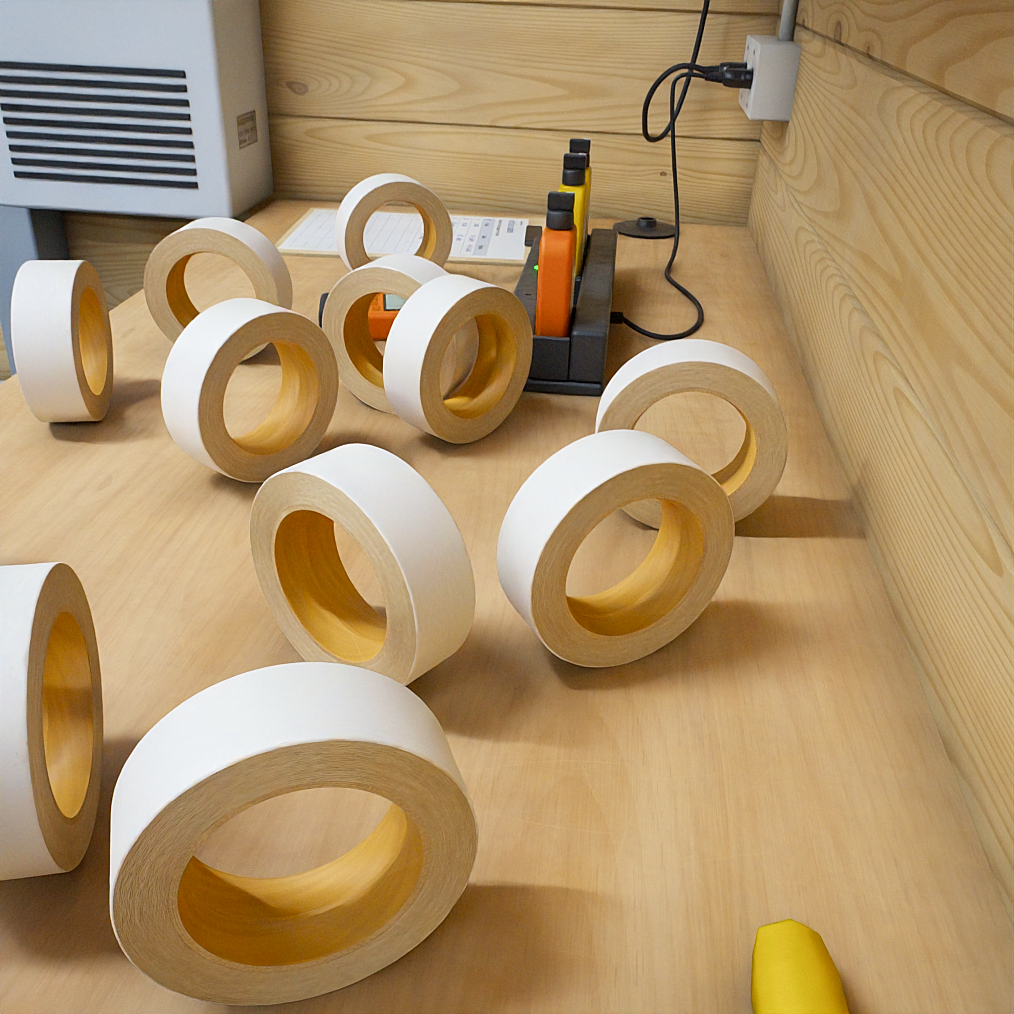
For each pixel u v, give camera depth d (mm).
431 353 668
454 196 1391
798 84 1037
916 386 553
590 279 914
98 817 410
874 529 611
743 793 434
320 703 305
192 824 291
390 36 1303
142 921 302
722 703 486
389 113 1349
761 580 583
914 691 499
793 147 1034
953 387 493
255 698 306
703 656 518
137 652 505
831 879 395
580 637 487
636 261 1178
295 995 339
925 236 560
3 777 324
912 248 583
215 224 807
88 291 729
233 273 1081
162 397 624
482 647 518
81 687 416
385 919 338
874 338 653
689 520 491
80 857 380
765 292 1087
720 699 488
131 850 288
